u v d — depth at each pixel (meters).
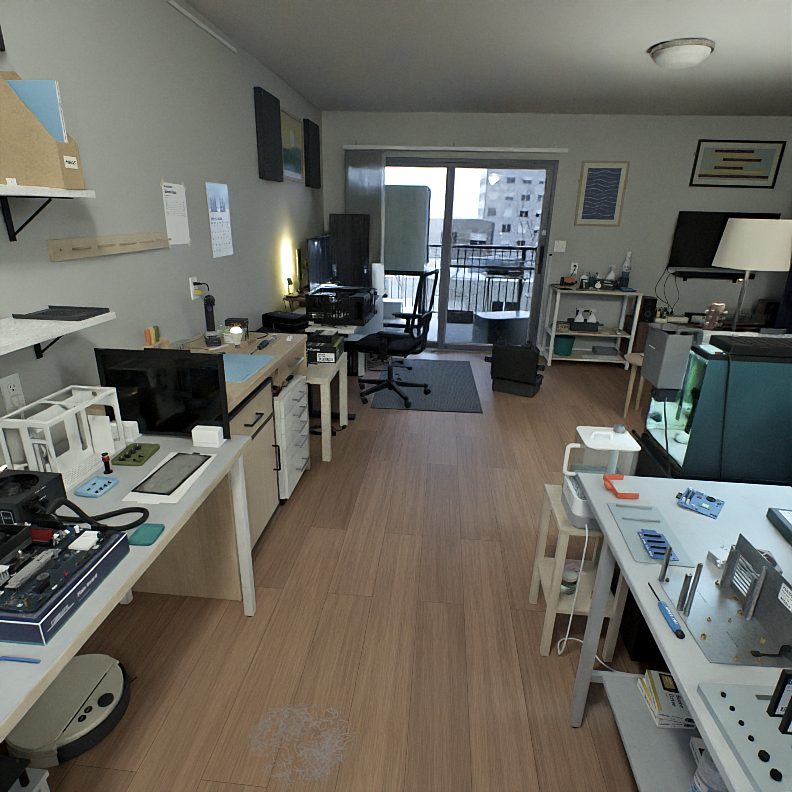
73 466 1.532
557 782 1.439
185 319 2.627
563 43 2.910
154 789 1.396
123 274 2.096
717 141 4.884
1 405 1.542
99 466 1.533
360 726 1.581
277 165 3.753
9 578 0.976
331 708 1.635
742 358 1.411
